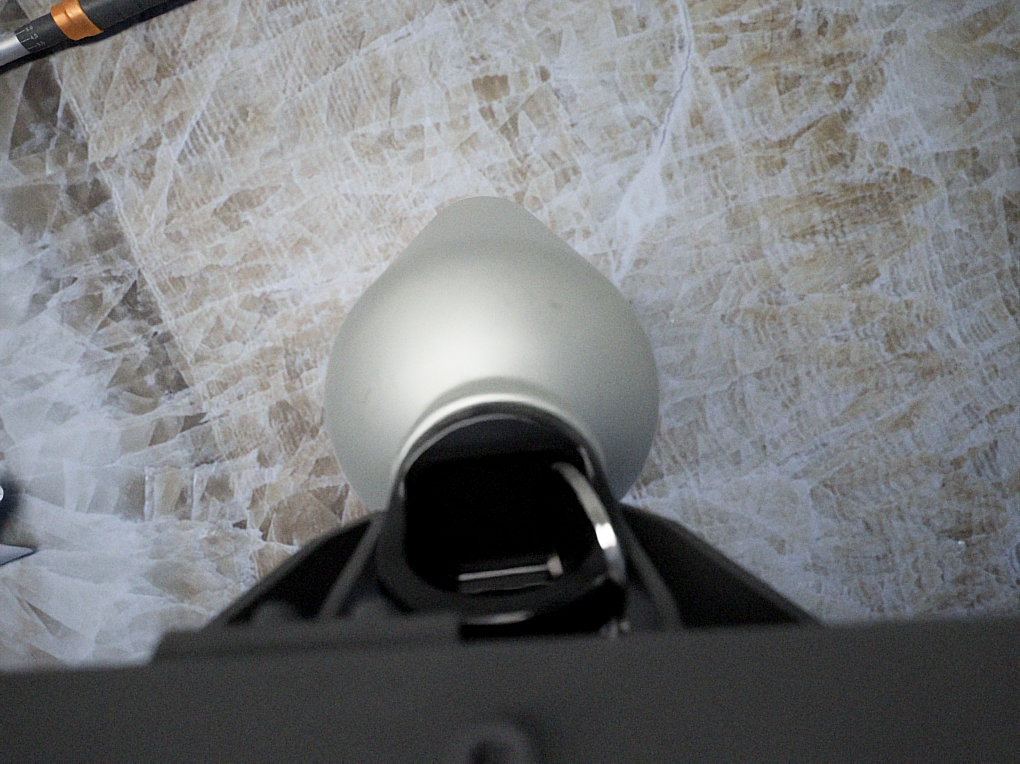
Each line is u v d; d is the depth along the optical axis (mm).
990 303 526
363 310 124
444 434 90
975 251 522
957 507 538
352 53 497
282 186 504
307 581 93
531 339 112
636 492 530
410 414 111
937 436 533
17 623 525
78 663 529
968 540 541
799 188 514
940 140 514
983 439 534
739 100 508
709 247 516
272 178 503
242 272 508
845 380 527
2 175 498
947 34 508
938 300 524
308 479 522
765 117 509
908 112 512
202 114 498
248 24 494
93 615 527
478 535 99
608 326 121
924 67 509
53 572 523
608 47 502
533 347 111
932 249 521
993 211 520
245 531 524
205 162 501
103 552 523
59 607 525
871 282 522
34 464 516
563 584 73
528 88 503
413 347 113
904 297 523
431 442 90
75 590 525
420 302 116
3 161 497
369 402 117
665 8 501
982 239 521
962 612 546
